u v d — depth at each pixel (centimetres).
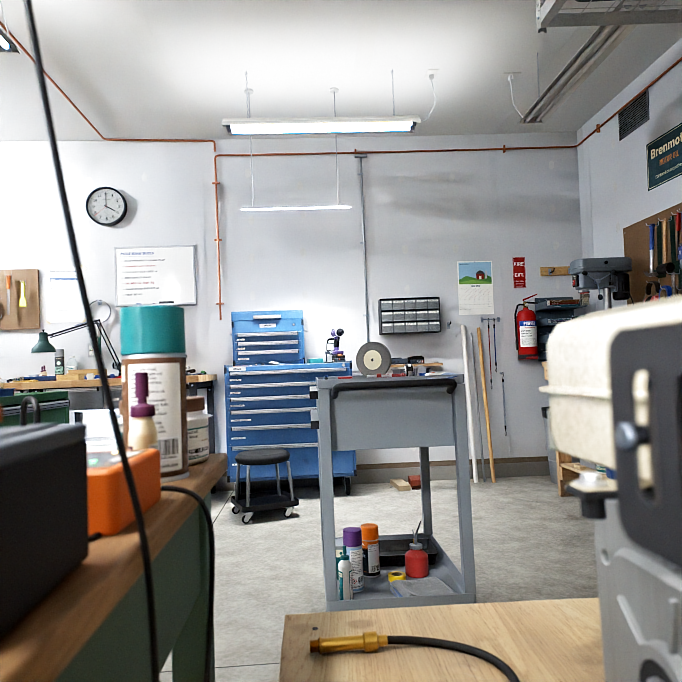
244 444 407.6
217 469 70.5
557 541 295.7
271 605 228.7
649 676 32.4
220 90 384.6
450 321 459.0
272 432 408.8
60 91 375.4
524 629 72.1
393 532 320.9
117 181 458.9
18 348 449.9
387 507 377.8
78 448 33.4
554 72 379.8
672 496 18.8
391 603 178.6
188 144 462.8
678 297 30.1
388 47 341.3
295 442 409.3
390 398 184.3
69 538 31.7
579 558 269.9
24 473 26.7
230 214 462.1
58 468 30.5
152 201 459.6
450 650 67.5
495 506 370.6
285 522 350.8
